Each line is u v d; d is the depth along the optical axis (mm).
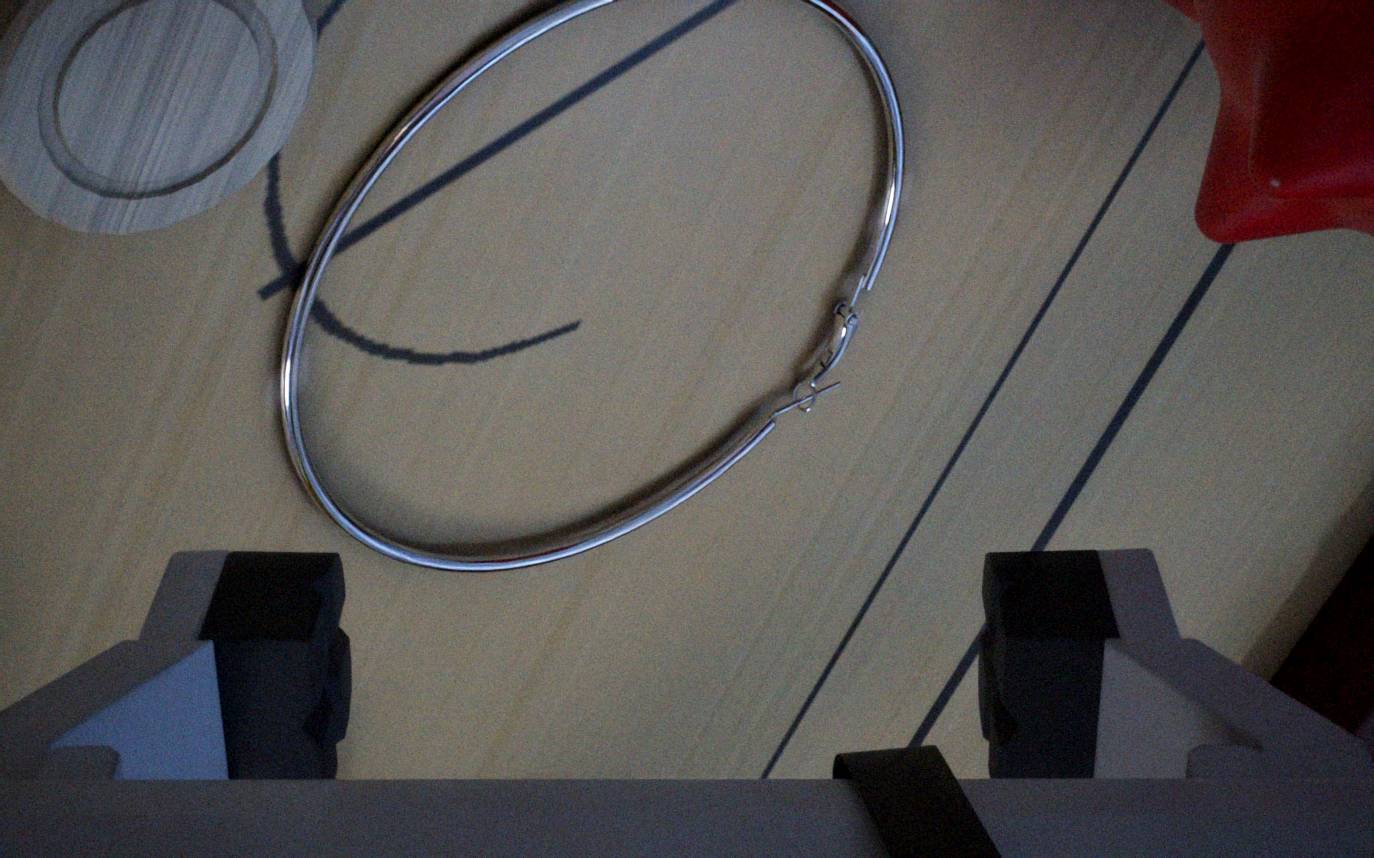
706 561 313
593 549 298
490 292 259
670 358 283
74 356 232
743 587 322
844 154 278
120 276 229
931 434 325
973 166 293
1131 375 344
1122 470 360
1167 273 333
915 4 269
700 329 283
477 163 246
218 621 202
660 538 304
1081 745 204
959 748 386
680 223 269
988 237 304
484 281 257
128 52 204
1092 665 200
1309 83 234
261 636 200
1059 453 346
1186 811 162
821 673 347
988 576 212
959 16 274
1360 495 411
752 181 272
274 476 258
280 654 200
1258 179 236
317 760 205
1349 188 237
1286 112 235
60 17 198
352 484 265
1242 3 244
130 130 209
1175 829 161
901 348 308
